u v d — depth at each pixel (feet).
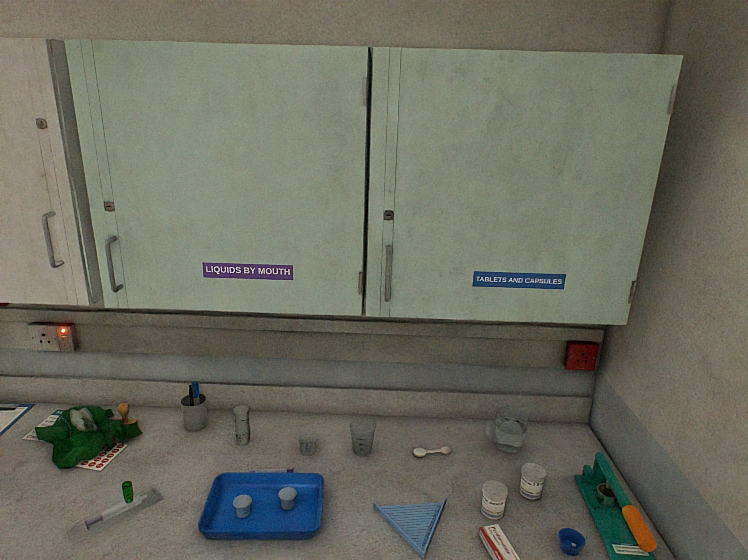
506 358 5.014
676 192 3.797
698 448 3.444
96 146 3.417
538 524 3.888
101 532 3.708
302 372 5.126
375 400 5.142
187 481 4.229
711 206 3.393
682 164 3.734
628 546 3.646
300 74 3.236
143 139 3.394
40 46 3.242
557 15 4.021
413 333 4.910
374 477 4.333
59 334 4.953
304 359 5.077
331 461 4.513
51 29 4.152
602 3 3.985
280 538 3.666
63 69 3.408
